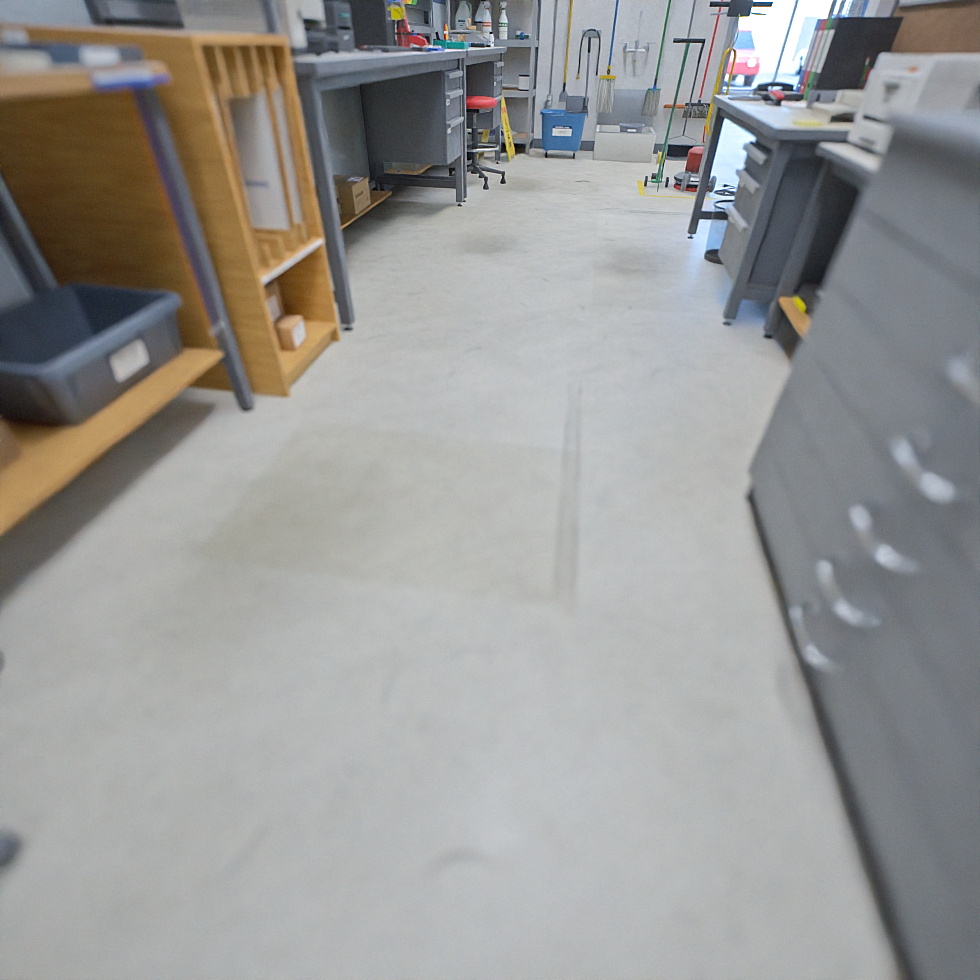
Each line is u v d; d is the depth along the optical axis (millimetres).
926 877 681
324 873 813
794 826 876
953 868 642
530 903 790
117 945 749
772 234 2216
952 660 675
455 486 1518
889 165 952
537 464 1606
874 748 803
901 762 745
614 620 1176
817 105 2173
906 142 911
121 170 1479
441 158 3506
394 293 2660
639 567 1297
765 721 1008
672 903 794
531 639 1134
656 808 890
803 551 1087
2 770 919
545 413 1828
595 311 2535
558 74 5839
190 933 759
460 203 4060
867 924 783
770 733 991
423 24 4710
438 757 944
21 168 1520
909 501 787
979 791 617
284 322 1947
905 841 722
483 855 834
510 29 5673
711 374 2069
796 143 1990
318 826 860
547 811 883
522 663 1090
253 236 1602
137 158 1452
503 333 2324
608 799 899
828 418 1050
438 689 1042
